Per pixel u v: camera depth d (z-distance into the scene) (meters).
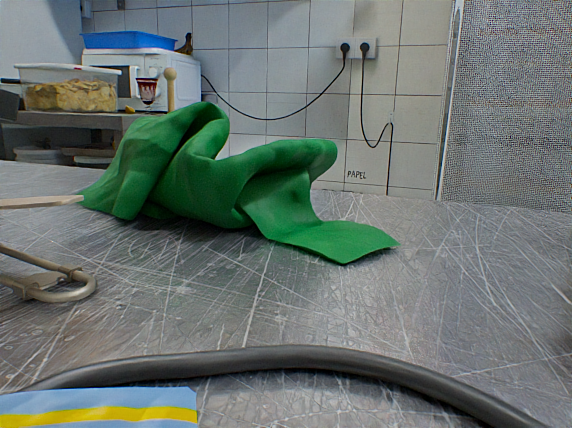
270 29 1.983
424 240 0.268
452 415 0.114
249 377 0.127
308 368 0.133
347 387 0.124
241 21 2.021
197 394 0.119
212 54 2.106
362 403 0.117
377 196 0.400
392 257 0.235
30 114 1.652
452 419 0.112
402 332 0.156
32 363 0.131
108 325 0.155
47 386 0.111
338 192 0.414
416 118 1.851
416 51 1.795
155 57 1.827
